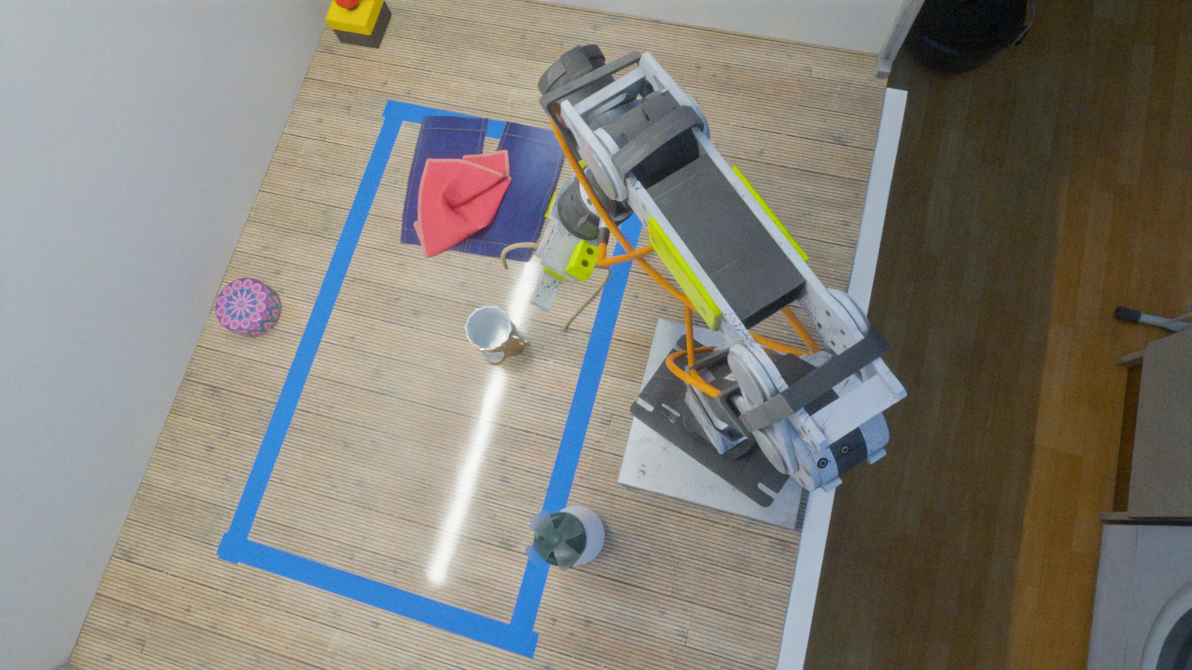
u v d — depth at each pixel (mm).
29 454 765
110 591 903
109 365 842
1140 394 1506
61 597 852
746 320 468
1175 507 1320
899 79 1895
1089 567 1549
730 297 438
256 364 963
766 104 987
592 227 613
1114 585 1465
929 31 1745
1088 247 1729
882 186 942
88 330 802
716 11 991
